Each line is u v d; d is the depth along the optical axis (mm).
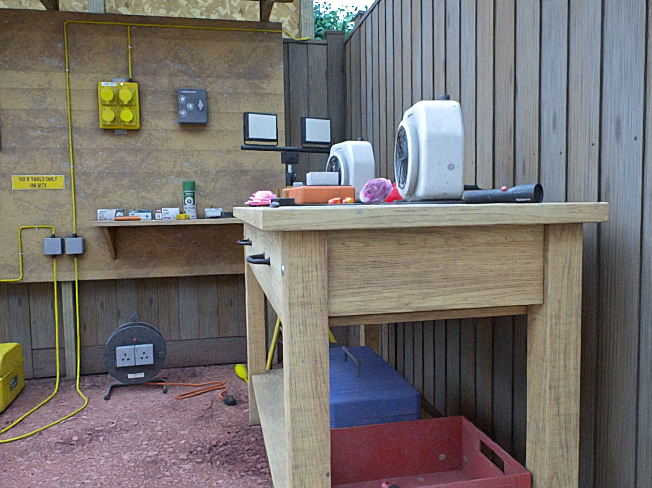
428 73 1879
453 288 963
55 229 2727
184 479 1769
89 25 2696
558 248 984
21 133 2666
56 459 1922
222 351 3023
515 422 1399
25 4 2874
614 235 1028
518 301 991
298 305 893
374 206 913
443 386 1831
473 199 1079
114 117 2677
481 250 969
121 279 2888
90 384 2743
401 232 936
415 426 1313
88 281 2858
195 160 2843
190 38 2798
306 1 3099
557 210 945
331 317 978
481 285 974
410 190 1311
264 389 1995
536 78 1253
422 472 1325
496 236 974
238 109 2871
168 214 2732
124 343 2556
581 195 1116
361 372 1504
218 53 2831
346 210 868
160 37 2768
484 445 1562
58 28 2669
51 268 2735
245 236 2127
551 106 1206
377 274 933
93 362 2887
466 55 1599
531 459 1058
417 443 1317
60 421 2253
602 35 1044
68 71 2691
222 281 2997
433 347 1909
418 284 949
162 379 2737
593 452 1103
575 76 1125
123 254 2801
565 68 1149
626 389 1008
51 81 2678
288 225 850
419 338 2042
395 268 938
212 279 2989
